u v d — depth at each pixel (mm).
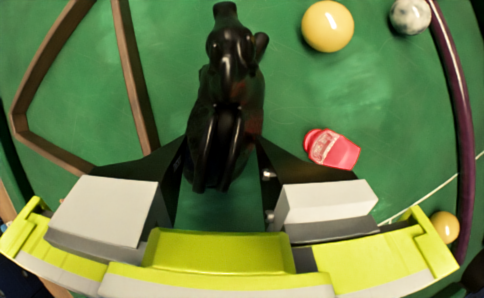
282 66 181
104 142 231
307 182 67
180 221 226
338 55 167
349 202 53
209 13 187
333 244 51
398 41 148
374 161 173
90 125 232
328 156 148
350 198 54
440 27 115
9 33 247
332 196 57
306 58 175
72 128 239
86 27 215
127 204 62
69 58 226
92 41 216
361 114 170
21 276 1103
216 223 218
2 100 269
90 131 233
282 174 73
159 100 210
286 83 183
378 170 173
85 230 52
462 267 140
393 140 165
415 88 150
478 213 130
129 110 218
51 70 234
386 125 165
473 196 116
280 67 182
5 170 236
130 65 181
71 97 232
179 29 195
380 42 154
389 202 173
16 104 225
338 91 173
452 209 147
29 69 208
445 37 114
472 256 133
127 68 180
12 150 266
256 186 203
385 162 170
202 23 190
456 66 114
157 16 197
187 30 193
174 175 96
